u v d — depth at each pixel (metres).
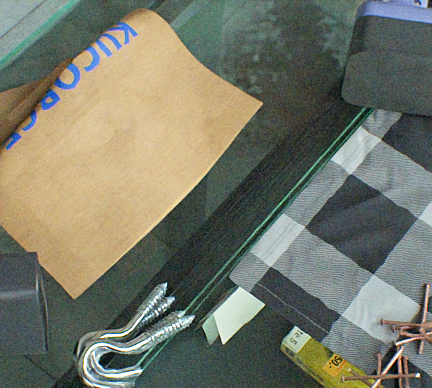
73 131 0.695
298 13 0.805
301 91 0.766
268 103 0.759
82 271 0.676
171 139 0.720
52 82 0.717
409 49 0.702
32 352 0.641
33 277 0.581
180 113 0.737
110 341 0.618
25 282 0.580
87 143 0.698
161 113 0.726
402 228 0.710
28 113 0.717
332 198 0.719
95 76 0.701
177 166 0.715
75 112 0.696
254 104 0.755
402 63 0.705
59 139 0.691
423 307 0.676
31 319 0.603
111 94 0.705
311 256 0.695
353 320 0.672
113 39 0.717
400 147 0.745
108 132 0.702
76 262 0.677
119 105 0.707
